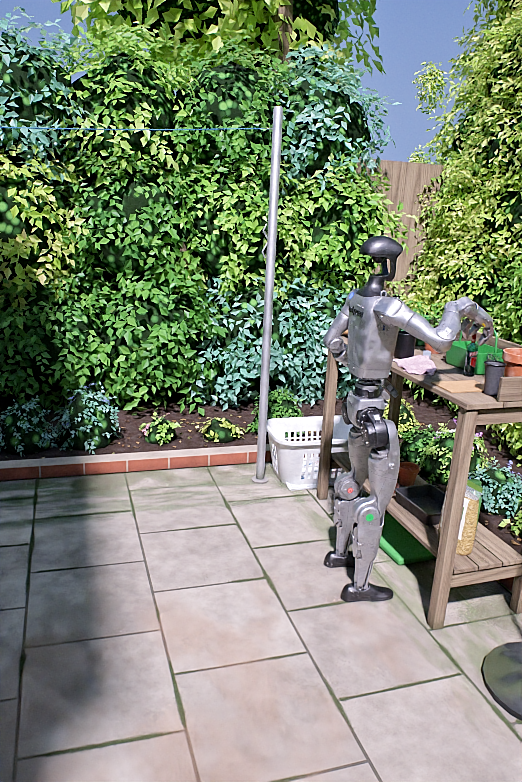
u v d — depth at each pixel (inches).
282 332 166.13
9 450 131.69
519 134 156.64
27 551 99.16
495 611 89.26
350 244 164.42
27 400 169.23
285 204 163.76
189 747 63.84
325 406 118.05
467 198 174.48
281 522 113.13
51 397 157.93
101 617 84.08
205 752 63.32
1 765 60.09
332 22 311.56
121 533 106.44
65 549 100.43
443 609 83.97
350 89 171.33
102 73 149.41
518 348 84.04
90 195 144.41
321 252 167.62
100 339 156.57
